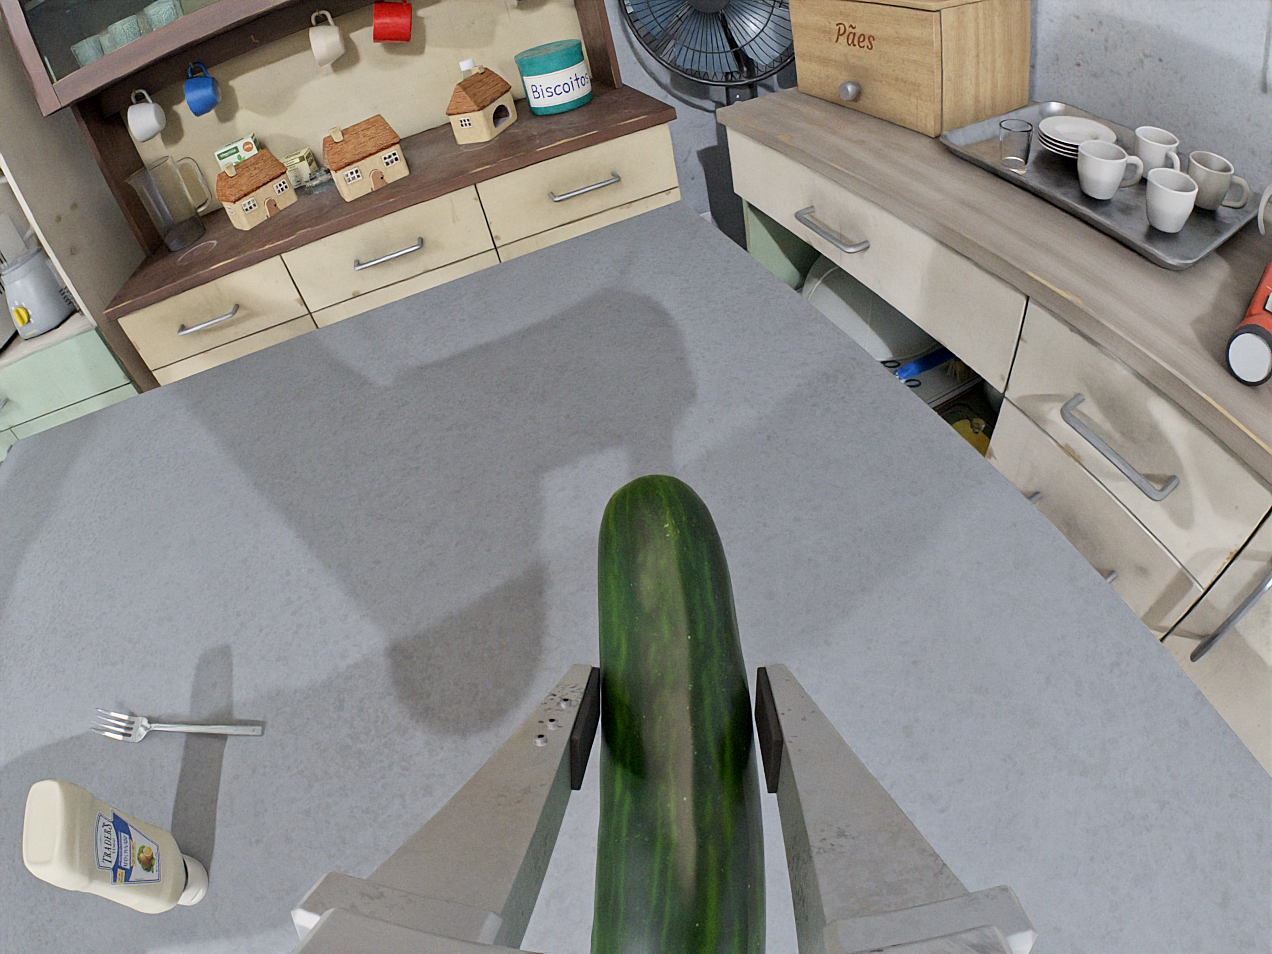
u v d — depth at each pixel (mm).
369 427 679
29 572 576
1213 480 264
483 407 659
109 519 639
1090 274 416
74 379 1114
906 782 243
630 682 121
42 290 1103
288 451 677
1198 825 114
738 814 90
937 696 280
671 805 94
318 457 655
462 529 521
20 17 850
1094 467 407
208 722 388
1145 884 109
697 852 84
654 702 114
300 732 374
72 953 190
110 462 747
